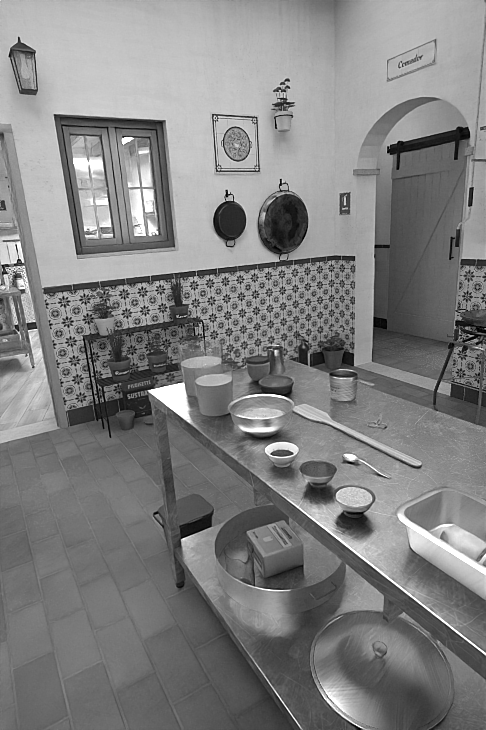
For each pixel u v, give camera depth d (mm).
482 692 1210
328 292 4607
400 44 3473
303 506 928
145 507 2476
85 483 2756
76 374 3536
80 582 1968
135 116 3337
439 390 3852
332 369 4577
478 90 2891
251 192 3941
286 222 4099
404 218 5399
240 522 1885
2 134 2983
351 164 4128
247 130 3785
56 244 3267
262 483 1034
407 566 751
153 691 1480
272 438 1232
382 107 3724
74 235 3369
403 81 3514
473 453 1089
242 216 3877
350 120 4037
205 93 3553
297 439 1217
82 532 2300
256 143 3852
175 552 1833
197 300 3906
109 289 3515
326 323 4687
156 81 3355
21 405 4133
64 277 3344
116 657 1607
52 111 3070
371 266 4442
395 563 759
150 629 1712
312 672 1283
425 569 742
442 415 1305
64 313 3391
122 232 3536
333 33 3988
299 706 1205
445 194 4874
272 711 1396
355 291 4412
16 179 3044
